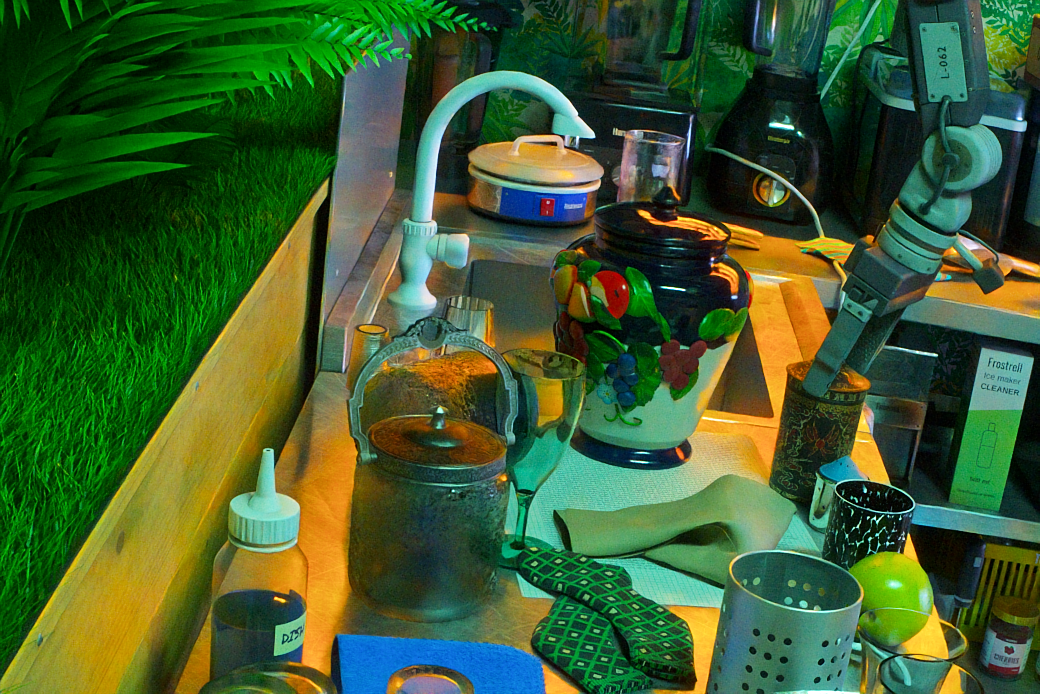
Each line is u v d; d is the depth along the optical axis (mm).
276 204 1623
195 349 1262
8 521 949
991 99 2826
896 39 1752
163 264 1390
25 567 921
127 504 1087
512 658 1338
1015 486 2850
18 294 1297
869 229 2765
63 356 1200
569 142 2085
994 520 2723
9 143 1603
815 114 2734
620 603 1468
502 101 3018
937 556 3265
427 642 1337
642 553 1595
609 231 1672
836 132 3016
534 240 2507
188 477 1349
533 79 2049
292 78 2227
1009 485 2849
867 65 2849
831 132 3017
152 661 1308
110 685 1164
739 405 2355
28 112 1099
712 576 1547
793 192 2727
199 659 1335
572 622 1437
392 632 1409
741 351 2409
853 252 1639
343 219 1934
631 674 1377
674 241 1649
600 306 1660
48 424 1083
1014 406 2652
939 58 1503
